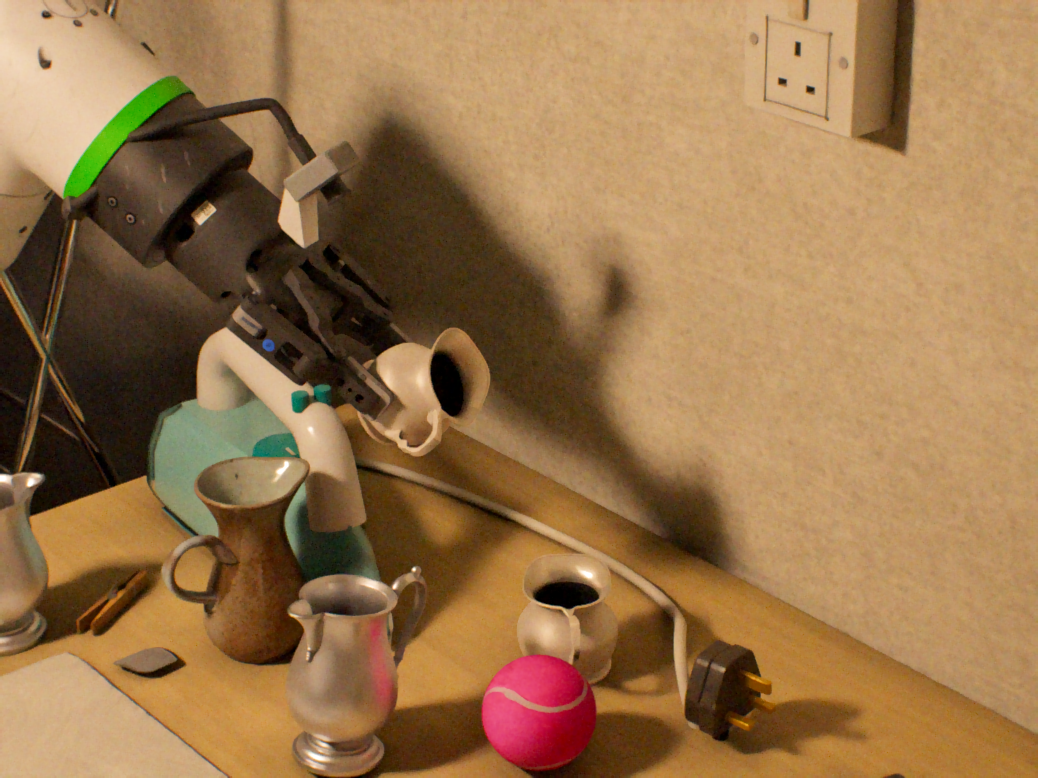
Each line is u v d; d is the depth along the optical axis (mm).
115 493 1582
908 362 1287
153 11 1865
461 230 1604
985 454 1261
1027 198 1181
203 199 1299
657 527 1525
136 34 1900
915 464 1308
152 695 1336
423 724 1301
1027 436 1232
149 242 1299
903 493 1323
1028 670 1285
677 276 1428
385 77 1623
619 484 1544
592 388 1536
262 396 1432
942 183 1226
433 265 1646
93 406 2195
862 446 1339
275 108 1289
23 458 1605
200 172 1289
